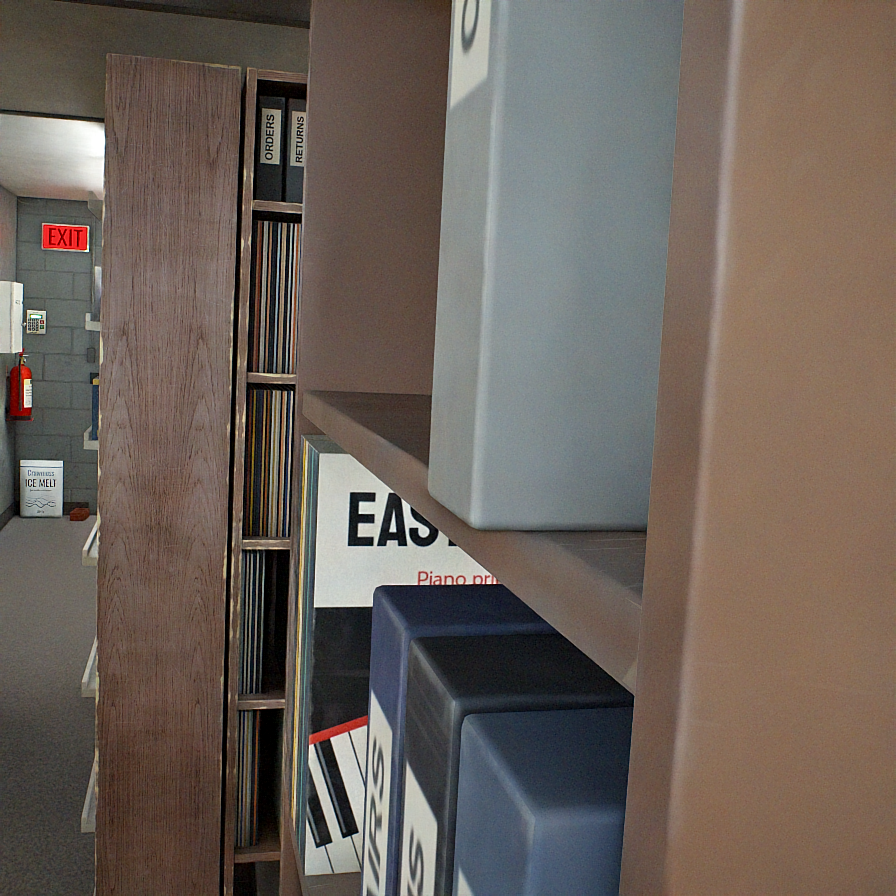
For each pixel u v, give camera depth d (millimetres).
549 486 261
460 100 279
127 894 2178
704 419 168
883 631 180
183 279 2059
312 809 725
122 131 1998
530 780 208
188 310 2068
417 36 797
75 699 4051
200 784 2188
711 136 166
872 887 186
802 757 179
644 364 263
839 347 171
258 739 2248
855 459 174
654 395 264
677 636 174
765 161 164
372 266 809
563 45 248
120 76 1985
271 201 2087
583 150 252
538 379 257
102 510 2073
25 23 2986
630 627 202
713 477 168
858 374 173
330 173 793
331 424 639
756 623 174
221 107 2037
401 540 717
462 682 265
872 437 175
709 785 175
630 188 256
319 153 789
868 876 186
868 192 169
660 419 182
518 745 226
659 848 178
